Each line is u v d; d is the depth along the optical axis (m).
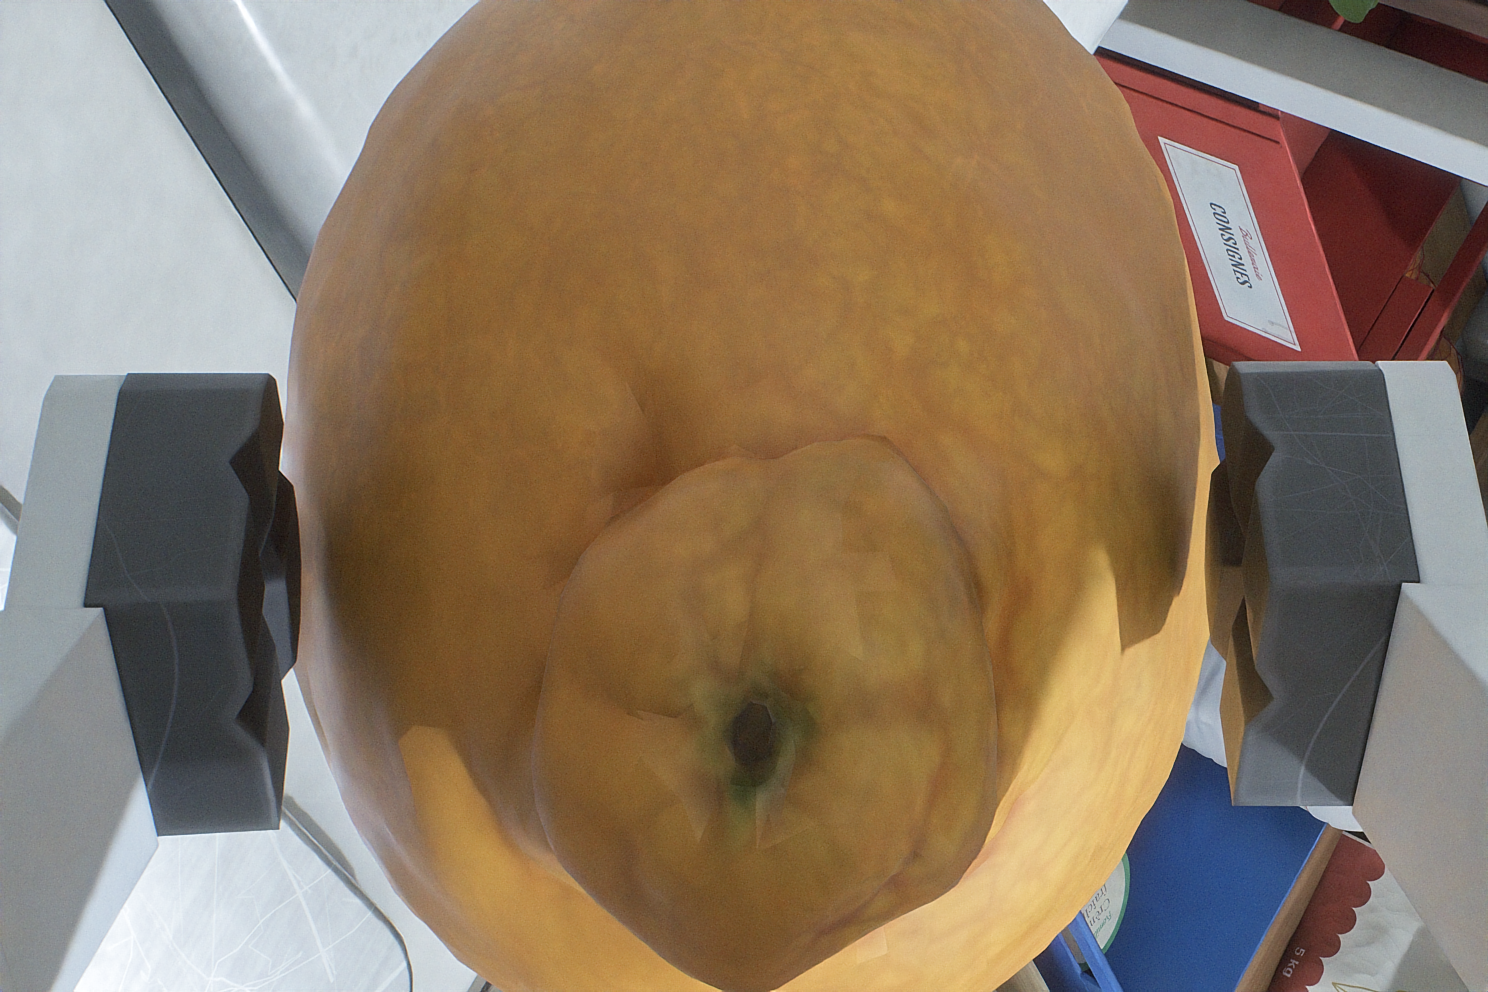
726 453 0.150
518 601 0.151
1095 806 0.172
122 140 0.425
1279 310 1.914
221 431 0.147
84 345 0.430
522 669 0.151
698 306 0.152
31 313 0.419
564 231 0.153
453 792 0.156
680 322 0.152
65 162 0.417
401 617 0.155
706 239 0.153
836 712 0.143
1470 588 0.156
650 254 0.152
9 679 0.134
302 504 0.164
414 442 0.154
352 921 0.495
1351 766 0.167
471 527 0.152
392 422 0.155
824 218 0.154
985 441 0.157
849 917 0.149
